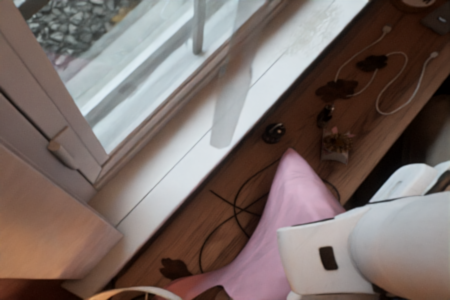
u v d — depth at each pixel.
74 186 0.510
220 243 0.871
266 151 0.936
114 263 0.567
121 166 0.602
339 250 0.313
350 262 0.310
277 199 0.658
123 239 0.577
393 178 0.427
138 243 0.576
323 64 1.008
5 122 0.310
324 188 0.624
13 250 0.293
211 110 0.640
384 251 0.244
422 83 0.993
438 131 1.132
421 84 0.992
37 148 0.375
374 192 1.477
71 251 0.416
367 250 0.282
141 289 0.462
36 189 0.254
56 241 0.355
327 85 0.984
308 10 0.699
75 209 0.337
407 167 0.414
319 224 0.319
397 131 0.954
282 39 0.681
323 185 0.643
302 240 0.322
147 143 0.622
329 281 0.314
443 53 1.020
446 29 1.024
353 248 0.301
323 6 0.702
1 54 0.265
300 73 0.662
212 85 0.654
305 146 0.941
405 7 1.046
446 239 0.191
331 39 0.682
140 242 0.576
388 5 1.063
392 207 0.286
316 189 0.596
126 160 0.601
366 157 0.933
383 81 0.994
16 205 0.247
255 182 0.913
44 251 0.348
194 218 0.887
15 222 0.263
